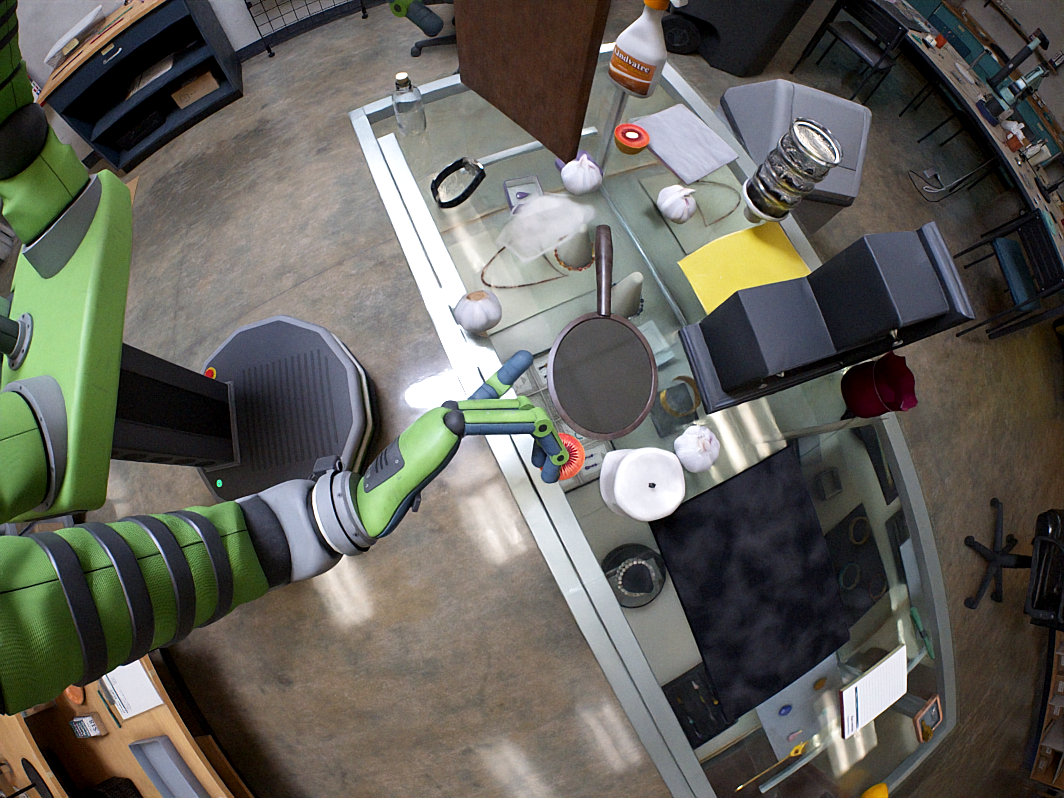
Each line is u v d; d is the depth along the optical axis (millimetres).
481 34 417
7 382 309
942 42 1160
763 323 378
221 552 211
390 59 1670
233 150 1531
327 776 1141
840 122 793
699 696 828
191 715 1117
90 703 657
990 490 1539
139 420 685
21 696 52
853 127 799
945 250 286
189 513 211
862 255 307
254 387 1116
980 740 1275
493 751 1222
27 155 214
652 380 470
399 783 1166
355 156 1552
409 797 1157
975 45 1444
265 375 1124
